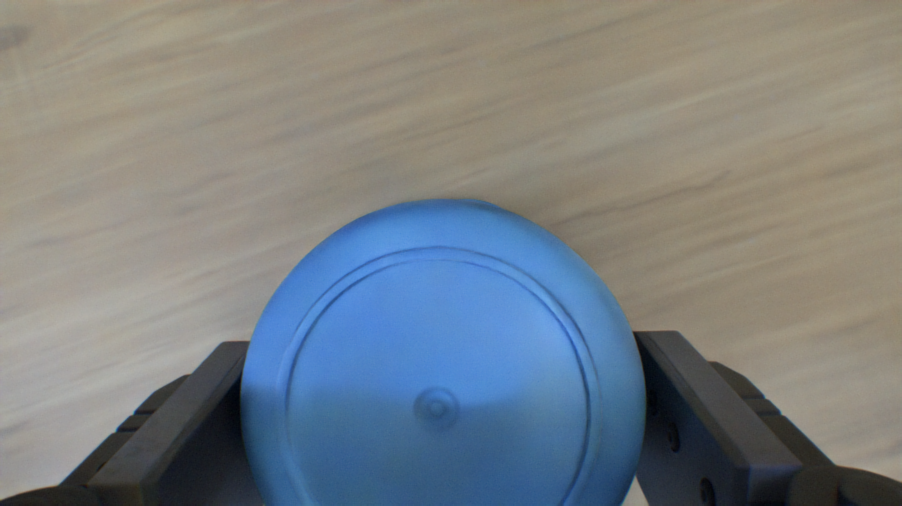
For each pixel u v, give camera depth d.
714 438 0.062
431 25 0.172
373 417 0.070
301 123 0.173
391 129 0.172
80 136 0.177
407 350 0.070
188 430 0.066
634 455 0.070
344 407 0.070
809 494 0.052
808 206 0.165
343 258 0.071
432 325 0.070
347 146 0.172
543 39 0.171
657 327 0.166
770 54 0.167
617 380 0.069
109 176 0.176
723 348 0.164
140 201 0.175
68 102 0.177
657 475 0.081
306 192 0.172
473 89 0.171
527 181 0.169
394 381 0.070
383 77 0.173
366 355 0.070
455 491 0.069
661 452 0.079
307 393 0.070
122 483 0.058
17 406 0.174
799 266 0.164
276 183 0.173
